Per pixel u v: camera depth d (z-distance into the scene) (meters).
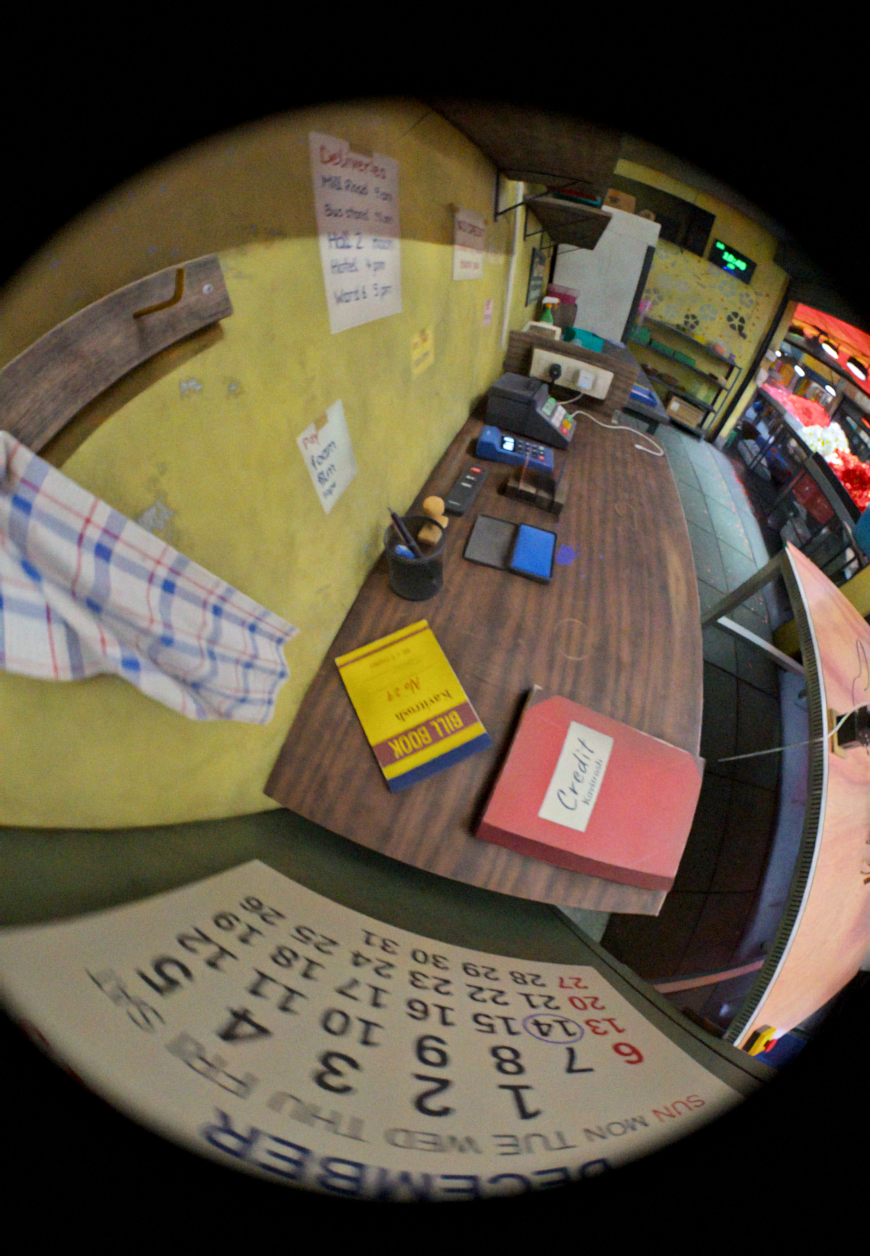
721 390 1.604
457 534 0.511
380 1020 0.087
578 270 0.931
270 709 0.272
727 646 1.235
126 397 0.079
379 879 0.310
